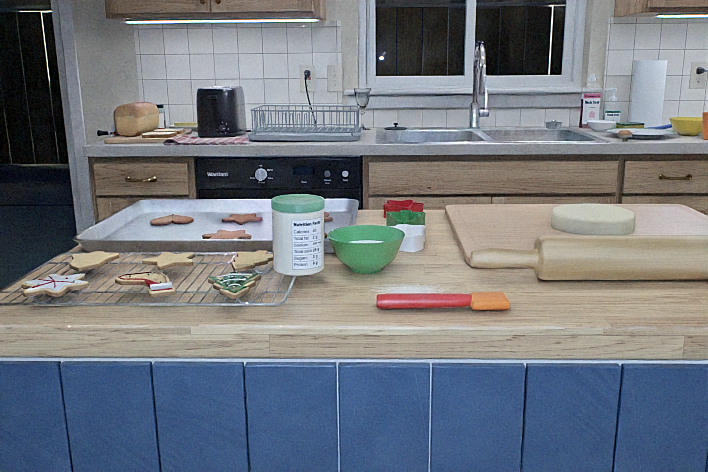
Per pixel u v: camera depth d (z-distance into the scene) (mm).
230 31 2954
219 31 2955
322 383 764
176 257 949
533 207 1297
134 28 2962
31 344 776
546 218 1206
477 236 1087
